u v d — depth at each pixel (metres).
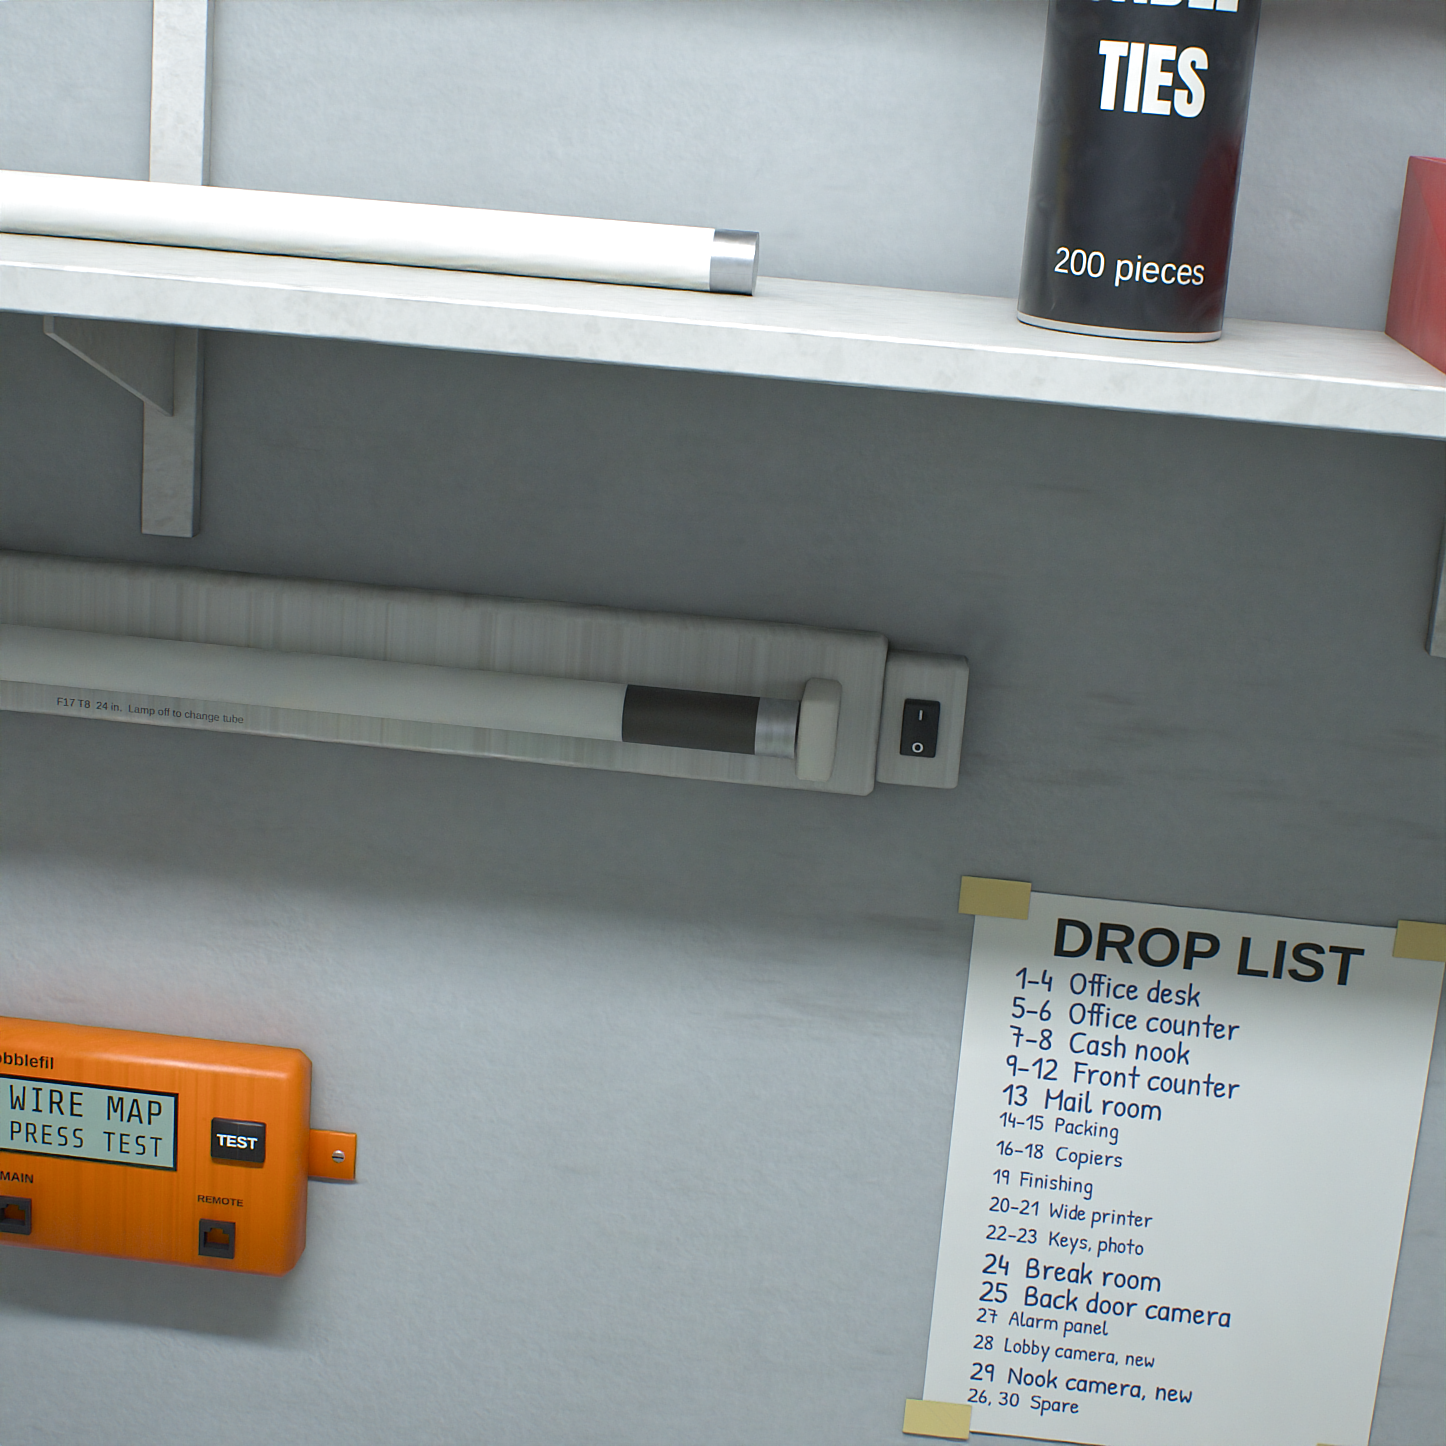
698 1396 1.267
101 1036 1.227
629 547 1.164
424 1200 1.253
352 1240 1.262
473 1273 1.260
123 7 1.123
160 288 0.937
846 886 1.195
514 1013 1.225
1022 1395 1.250
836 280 1.127
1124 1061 1.203
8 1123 1.223
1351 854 1.171
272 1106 1.210
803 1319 1.252
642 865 1.201
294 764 1.203
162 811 1.214
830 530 1.155
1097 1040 1.202
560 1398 1.273
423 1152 1.247
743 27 1.104
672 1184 1.240
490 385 1.151
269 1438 1.293
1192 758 1.166
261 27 1.120
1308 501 1.133
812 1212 1.237
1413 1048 1.190
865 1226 1.237
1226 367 0.913
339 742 1.170
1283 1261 1.222
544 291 0.979
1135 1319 1.235
